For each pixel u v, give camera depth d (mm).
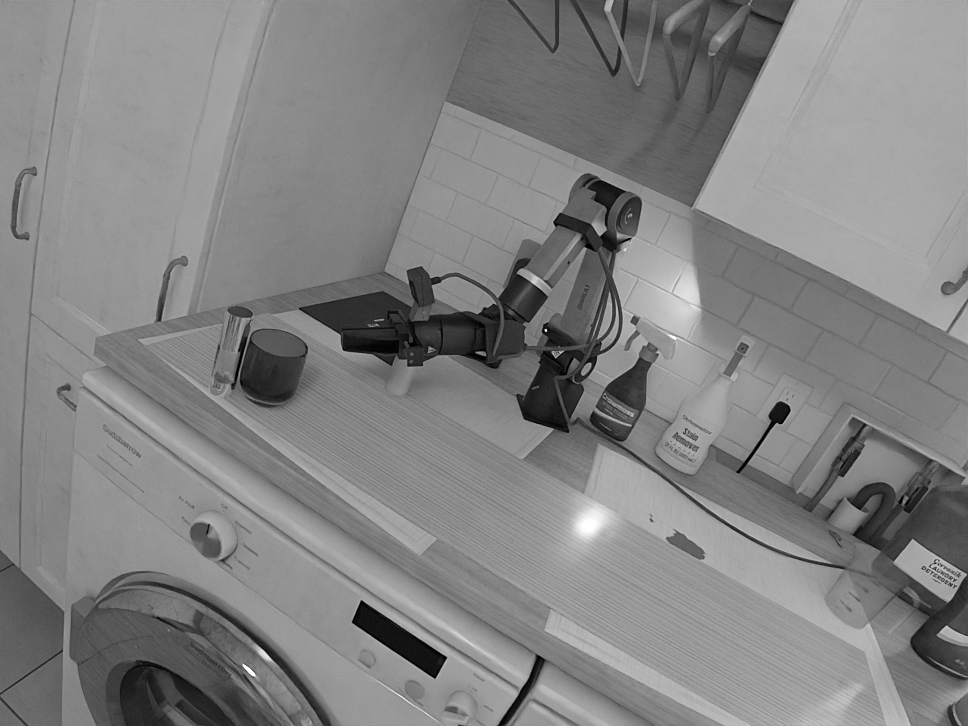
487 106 1291
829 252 719
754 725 586
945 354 1066
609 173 1224
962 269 664
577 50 1194
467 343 817
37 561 1307
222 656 707
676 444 1085
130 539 799
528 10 1208
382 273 1459
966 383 1062
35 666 1262
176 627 726
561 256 829
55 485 1198
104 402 752
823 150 700
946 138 644
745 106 716
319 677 718
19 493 1257
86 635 823
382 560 671
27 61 943
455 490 770
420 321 799
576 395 1041
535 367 1286
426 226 1405
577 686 611
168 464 718
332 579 659
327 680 714
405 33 1053
